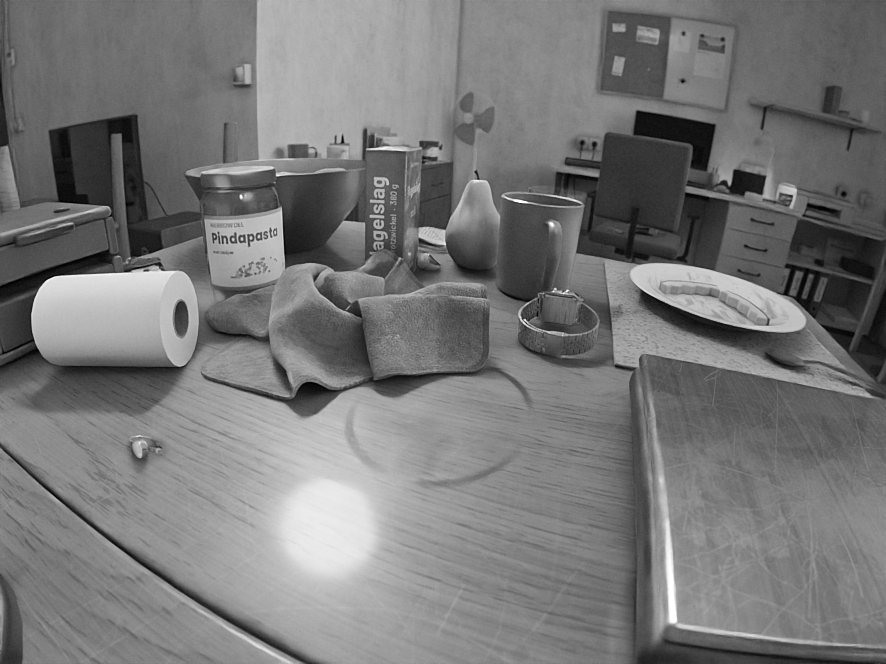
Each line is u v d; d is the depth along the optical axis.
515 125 3.116
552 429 0.254
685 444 0.191
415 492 0.205
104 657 0.114
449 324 0.314
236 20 1.314
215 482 0.199
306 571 0.161
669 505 0.156
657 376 0.248
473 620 0.146
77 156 1.525
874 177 2.270
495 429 0.253
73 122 1.814
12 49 1.788
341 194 0.509
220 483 0.199
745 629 0.106
